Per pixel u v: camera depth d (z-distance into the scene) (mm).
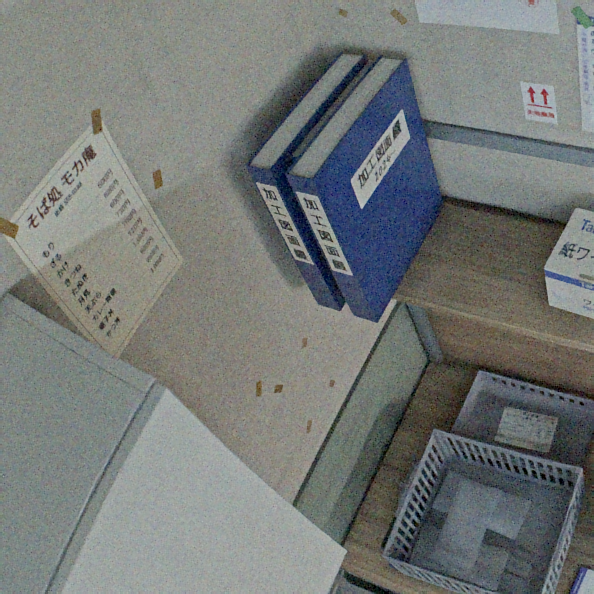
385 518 1445
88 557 390
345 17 978
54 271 616
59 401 465
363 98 905
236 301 968
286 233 928
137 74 688
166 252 801
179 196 809
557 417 1593
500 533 1418
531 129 1044
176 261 823
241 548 596
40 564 369
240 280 969
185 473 507
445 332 1604
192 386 890
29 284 582
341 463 1372
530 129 1045
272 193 860
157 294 795
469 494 1479
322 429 1277
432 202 1145
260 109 935
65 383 477
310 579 739
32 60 530
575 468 1356
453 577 1353
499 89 1002
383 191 980
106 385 476
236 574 589
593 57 905
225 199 902
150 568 463
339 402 1328
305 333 1171
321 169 818
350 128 862
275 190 852
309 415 1224
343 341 1306
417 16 940
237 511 587
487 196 1198
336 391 1310
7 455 427
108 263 701
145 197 746
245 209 951
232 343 972
